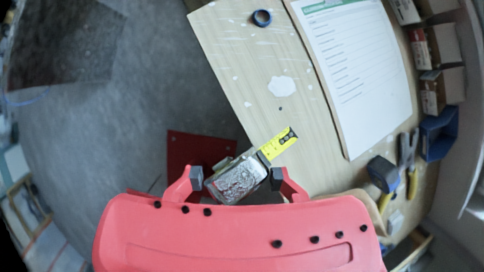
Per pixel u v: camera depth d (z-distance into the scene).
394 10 0.248
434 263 0.336
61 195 0.899
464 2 0.112
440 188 0.409
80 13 0.372
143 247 0.068
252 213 0.103
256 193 1.147
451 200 0.338
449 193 0.353
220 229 0.090
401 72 0.278
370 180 0.324
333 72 0.258
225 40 0.230
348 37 0.249
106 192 0.990
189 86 0.945
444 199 0.383
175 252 0.071
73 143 0.860
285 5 0.227
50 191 0.852
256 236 0.089
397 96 0.287
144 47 0.849
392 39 0.261
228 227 0.092
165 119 0.962
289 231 0.093
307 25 0.237
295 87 0.258
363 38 0.253
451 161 0.340
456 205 0.305
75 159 0.886
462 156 0.283
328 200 0.116
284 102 0.261
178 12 0.837
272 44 0.240
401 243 0.701
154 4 0.794
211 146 1.023
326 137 0.283
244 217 0.099
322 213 0.105
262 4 0.225
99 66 0.687
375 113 0.286
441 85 0.268
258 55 0.241
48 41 0.239
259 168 0.141
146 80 0.895
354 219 0.099
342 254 0.079
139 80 0.887
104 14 0.552
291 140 0.199
